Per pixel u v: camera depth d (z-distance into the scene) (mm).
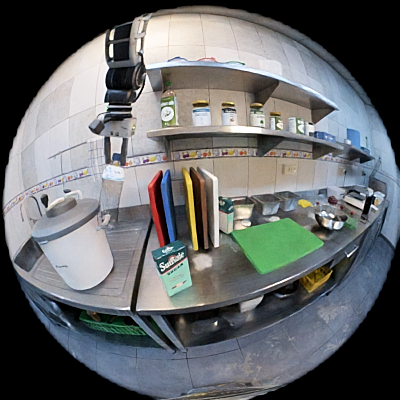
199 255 601
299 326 750
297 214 861
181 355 686
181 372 530
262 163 1000
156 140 727
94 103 634
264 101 736
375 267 783
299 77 752
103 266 448
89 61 441
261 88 682
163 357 653
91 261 392
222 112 660
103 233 487
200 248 645
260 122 649
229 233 742
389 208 944
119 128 261
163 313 369
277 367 446
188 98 759
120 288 430
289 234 642
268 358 563
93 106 641
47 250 267
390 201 902
